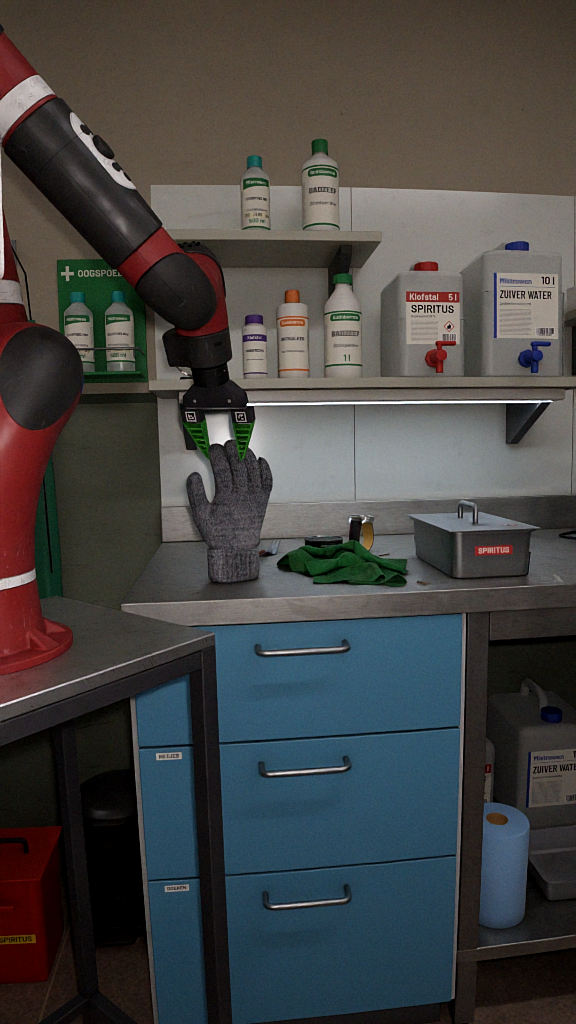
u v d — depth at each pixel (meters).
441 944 1.106
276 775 0.998
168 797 1.025
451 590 1.029
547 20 1.572
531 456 1.691
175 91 1.505
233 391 1.030
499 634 1.078
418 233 1.598
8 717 0.573
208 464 1.610
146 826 1.027
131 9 1.473
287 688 1.025
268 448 1.620
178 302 0.818
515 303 1.391
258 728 1.027
